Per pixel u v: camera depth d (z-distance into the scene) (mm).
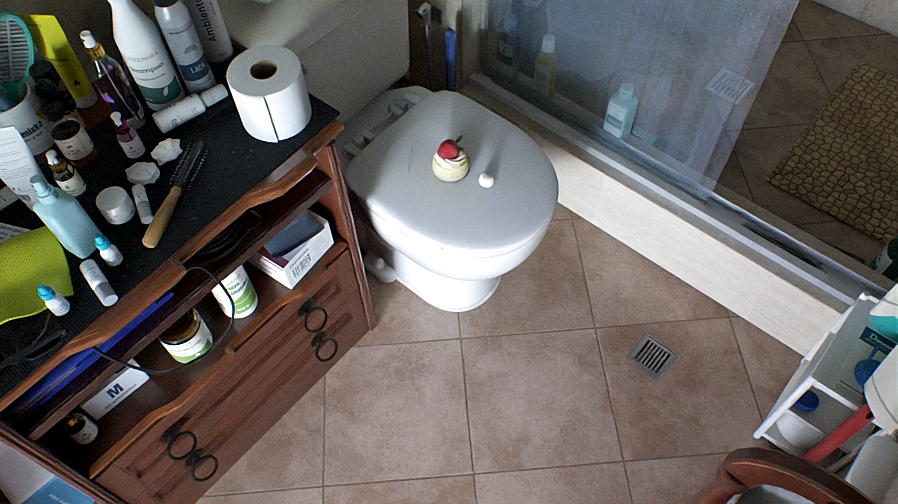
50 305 1004
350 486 1605
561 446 1641
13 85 1134
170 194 1112
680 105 2095
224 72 1285
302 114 1186
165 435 1341
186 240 1092
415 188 1506
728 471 896
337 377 1746
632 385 1715
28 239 1063
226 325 1377
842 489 777
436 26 1854
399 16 1577
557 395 1706
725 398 1692
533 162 1540
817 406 1487
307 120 1207
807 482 792
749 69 2168
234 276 1279
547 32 2268
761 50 2208
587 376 1730
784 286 1631
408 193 1501
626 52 2216
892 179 1918
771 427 1621
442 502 1581
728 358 1746
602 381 1722
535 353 1766
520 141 1573
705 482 1589
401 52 1661
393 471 1620
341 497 1593
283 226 1276
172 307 1177
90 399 1235
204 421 1429
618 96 1747
